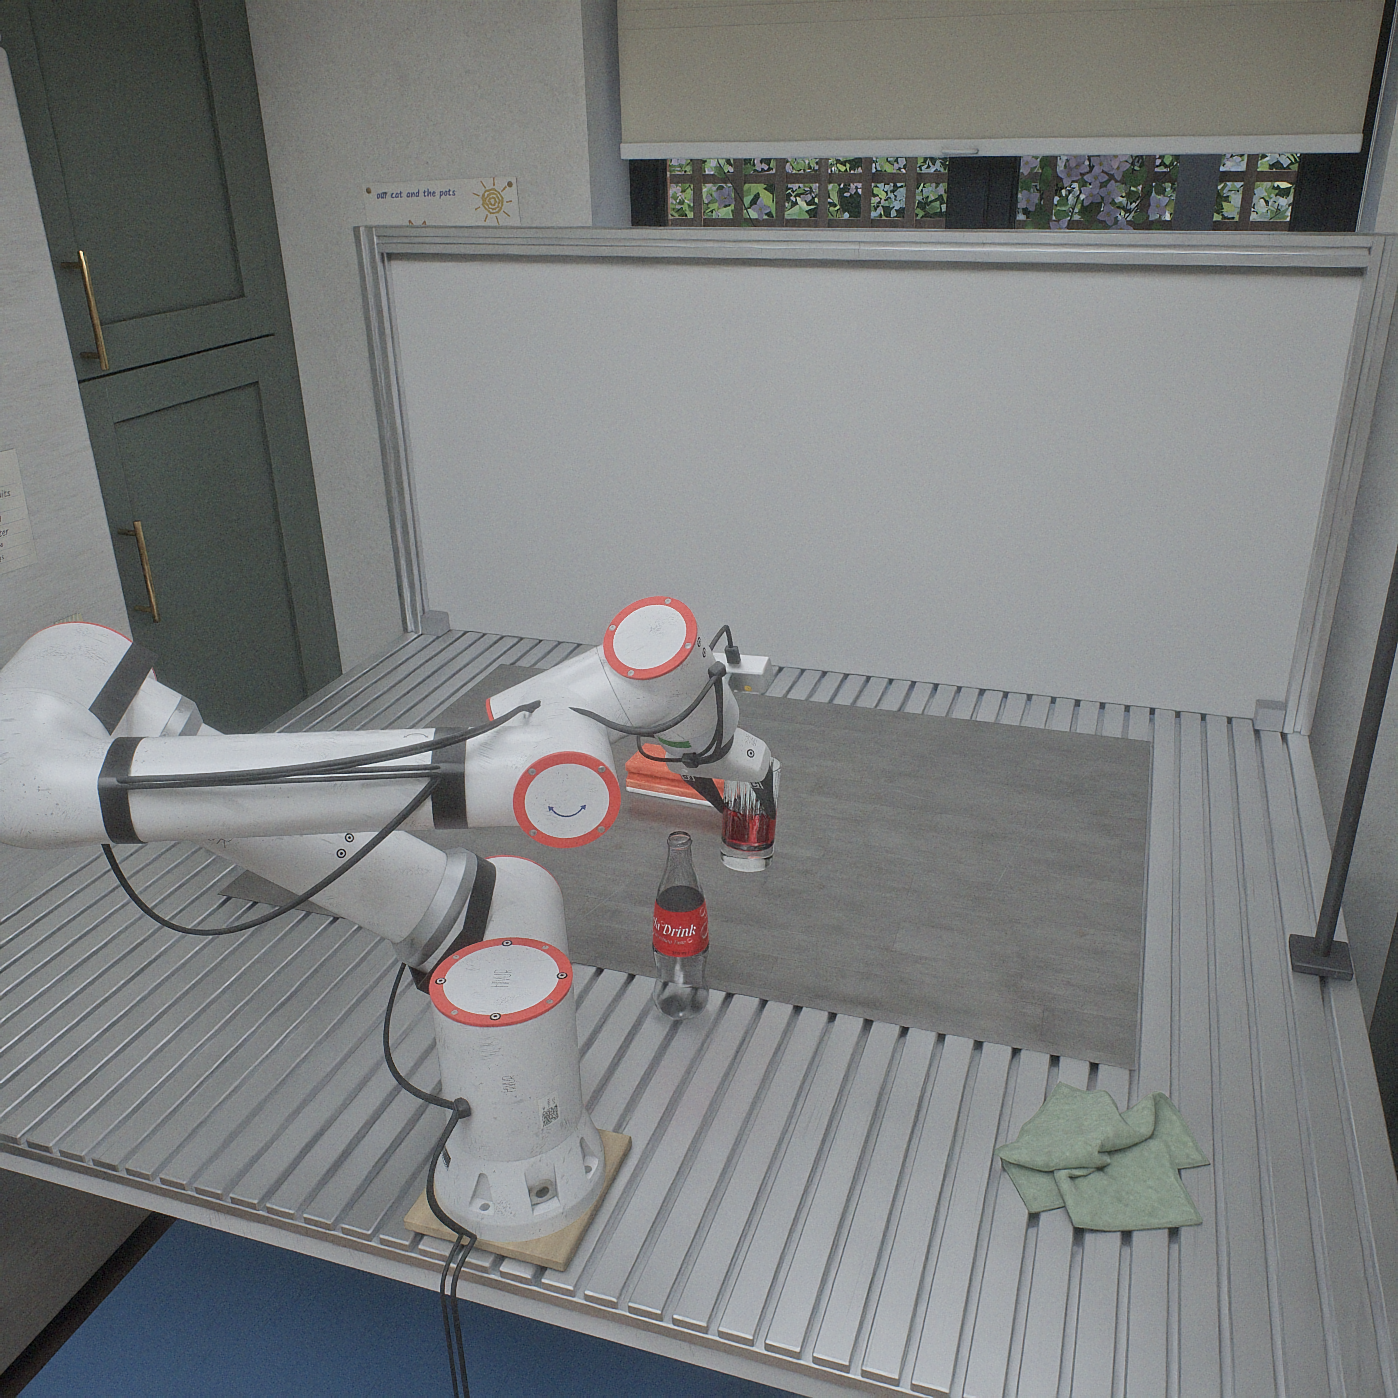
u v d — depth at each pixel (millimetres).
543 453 2205
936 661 2127
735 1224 1101
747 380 2040
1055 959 1437
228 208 2197
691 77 2107
